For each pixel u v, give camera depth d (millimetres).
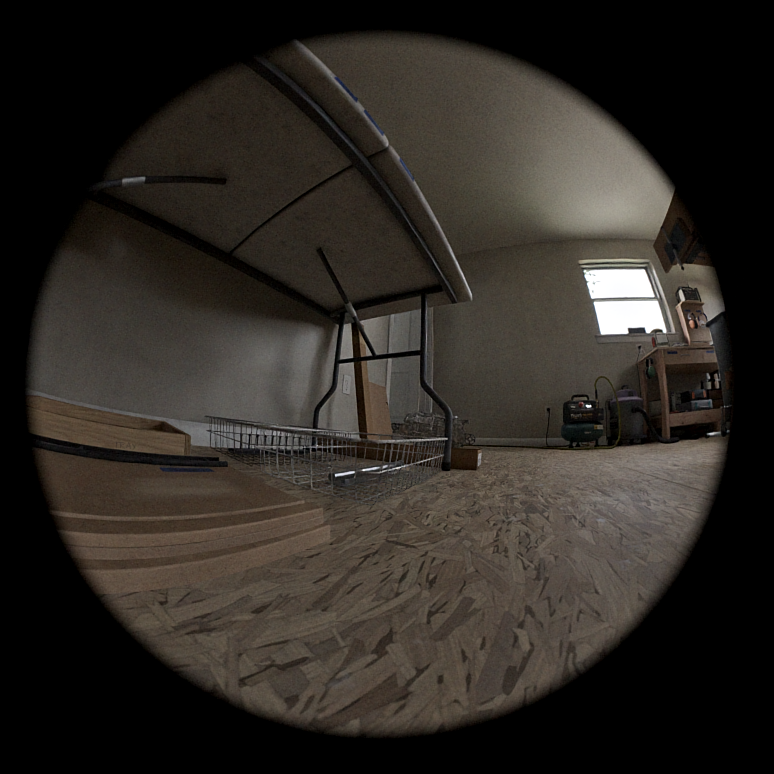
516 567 164
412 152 1538
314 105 249
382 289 986
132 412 513
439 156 1543
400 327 3030
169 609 67
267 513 196
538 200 1753
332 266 839
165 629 51
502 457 1188
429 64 669
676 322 1306
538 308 2290
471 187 1834
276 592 125
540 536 220
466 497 433
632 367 1631
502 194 1825
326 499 385
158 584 79
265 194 489
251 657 59
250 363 929
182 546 112
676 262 403
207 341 763
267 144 338
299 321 1167
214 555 126
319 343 1287
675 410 1123
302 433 413
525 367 2285
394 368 2956
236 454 696
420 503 397
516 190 1723
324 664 67
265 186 462
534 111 835
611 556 129
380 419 1645
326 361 1331
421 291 944
